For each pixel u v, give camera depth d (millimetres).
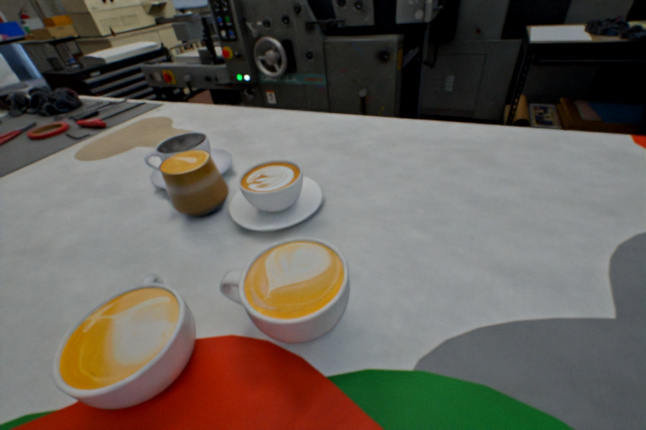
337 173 555
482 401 251
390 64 1326
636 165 487
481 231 404
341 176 546
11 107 1081
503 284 337
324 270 294
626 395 244
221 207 505
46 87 5521
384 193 492
